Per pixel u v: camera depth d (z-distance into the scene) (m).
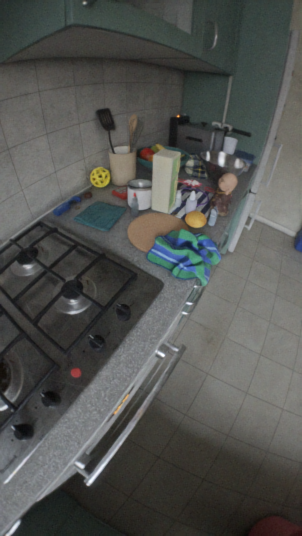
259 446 0.813
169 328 0.486
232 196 0.832
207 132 0.933
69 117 0.586
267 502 0.554
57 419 0.290
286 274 1.708
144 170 0.979
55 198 0.726
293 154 1.547
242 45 0.681
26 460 0.229
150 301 0.473
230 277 1.678
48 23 0.182
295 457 0.717
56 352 0.380
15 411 0.269
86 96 0.587
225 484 0.681
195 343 1.297
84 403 0.321
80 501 0.606
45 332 0.387
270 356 1.206
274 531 0.345
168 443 0.874
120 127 0.824
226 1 0.401
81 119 0.633
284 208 1.970
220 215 0.716
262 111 0.913
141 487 0.694
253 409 0.977
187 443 0.871
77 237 0.627
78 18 0.175
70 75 0.483
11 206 0.573
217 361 1.208
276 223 2.140
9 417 0.260
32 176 0.592
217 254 0.566
